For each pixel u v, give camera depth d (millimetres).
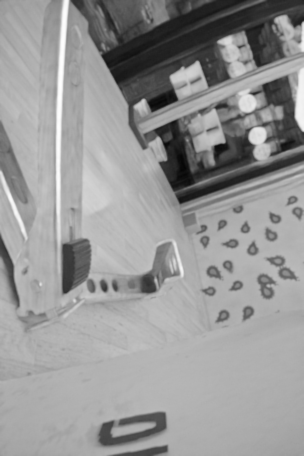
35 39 219
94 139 283
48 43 99
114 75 1029
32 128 181
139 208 361
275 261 570
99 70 380
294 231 587
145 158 490
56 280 115
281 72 404
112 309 212
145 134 496
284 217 614
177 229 577
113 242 251
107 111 357
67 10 97
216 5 883
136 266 287
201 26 917
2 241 129
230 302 566
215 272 615
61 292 117
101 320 192
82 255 120
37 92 200
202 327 515
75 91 112
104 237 236
